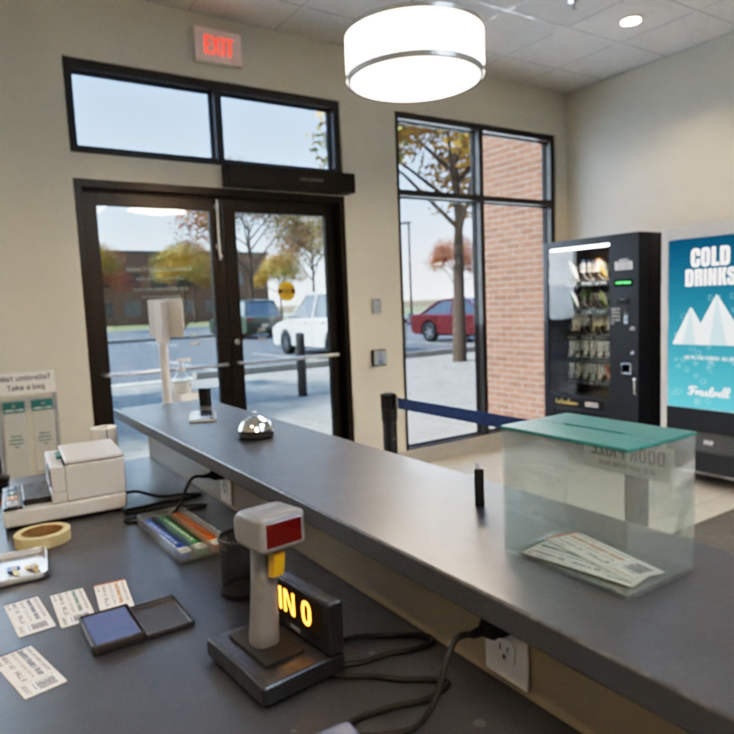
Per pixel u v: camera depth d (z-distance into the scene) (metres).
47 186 3.796
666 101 5.390
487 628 0.757
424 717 0.707
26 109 3.715
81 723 0.759
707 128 5.133
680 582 0.680
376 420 5.202
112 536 1.386
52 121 3.791
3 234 3.688
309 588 0.860
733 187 5.007
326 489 1.071
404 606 0.967
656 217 5.550
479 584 0.692
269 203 4.656
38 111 3.749
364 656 0.874
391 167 5.135
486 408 5.907
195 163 4.268
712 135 5.105
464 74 2.796
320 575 1.141
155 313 2.359
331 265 4.971
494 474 5.101
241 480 1.214
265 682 0.772
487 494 1.008
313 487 1.086
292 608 0.879
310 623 0.846
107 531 1.419
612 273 4.969
